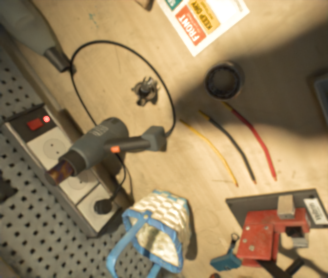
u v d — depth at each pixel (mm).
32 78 600
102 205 523
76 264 522
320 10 276
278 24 303
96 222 535
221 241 592
